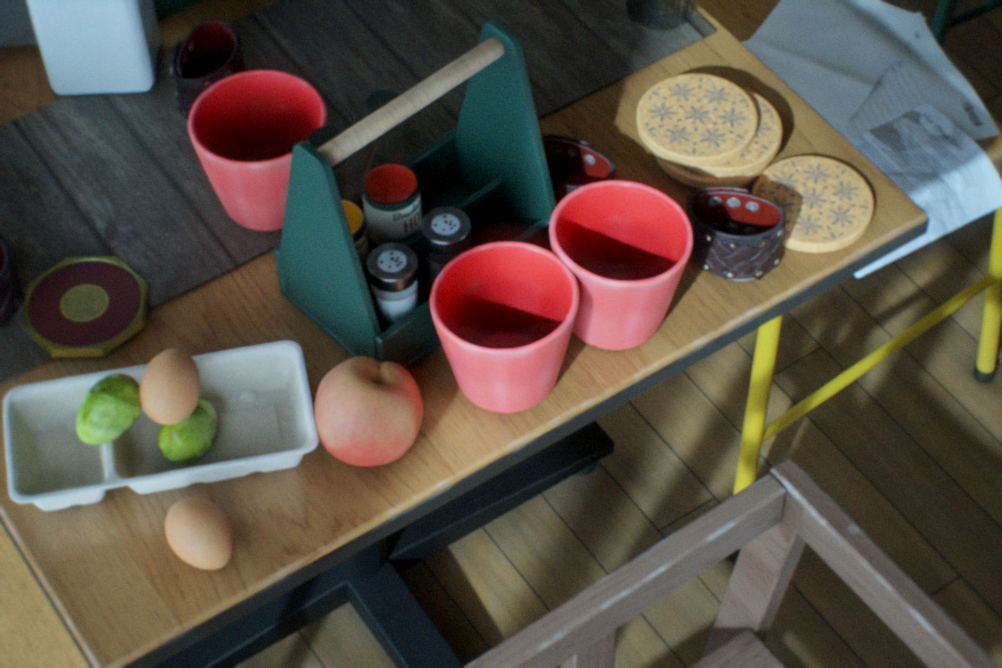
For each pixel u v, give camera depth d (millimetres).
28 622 1750
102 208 1661
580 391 1540
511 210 1630
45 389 1502
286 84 1624
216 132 1633
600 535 2345
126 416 1454
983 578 2301
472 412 1528
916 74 2164
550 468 2338
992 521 2350
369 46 1779
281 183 1586
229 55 1755
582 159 1643
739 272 1598
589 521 2358
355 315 1510
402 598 2211
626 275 1601
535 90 1742
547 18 1799
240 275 1617
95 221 1652
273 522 1468
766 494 1508
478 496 2304
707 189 1602
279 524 1466
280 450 1506
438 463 1499
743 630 1711
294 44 1782
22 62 1777
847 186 1656
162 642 1410
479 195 1601
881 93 2148
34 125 1723
